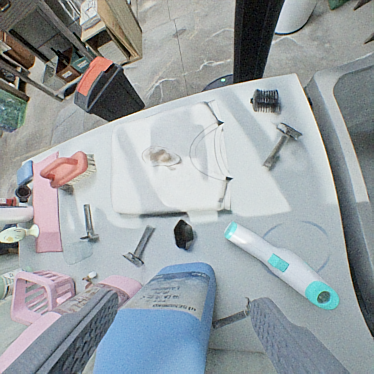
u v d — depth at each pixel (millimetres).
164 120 297
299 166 234
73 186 375
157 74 1334
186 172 279
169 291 170
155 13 1495
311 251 213
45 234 390
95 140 371
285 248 226
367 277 191
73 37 1075
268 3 370
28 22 1255
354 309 184
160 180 290
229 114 279
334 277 197
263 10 387
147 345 95
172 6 1433
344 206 224
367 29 871
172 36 1359
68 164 332
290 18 919
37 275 300
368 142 430
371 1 890
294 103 246
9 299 440
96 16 1031
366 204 193
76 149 389
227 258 250
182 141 288
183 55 1281
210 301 173
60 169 340
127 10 1201
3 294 325
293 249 222
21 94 1995
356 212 199
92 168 357
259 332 65
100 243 328
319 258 208
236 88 281
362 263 195
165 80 1296
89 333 51
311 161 229
